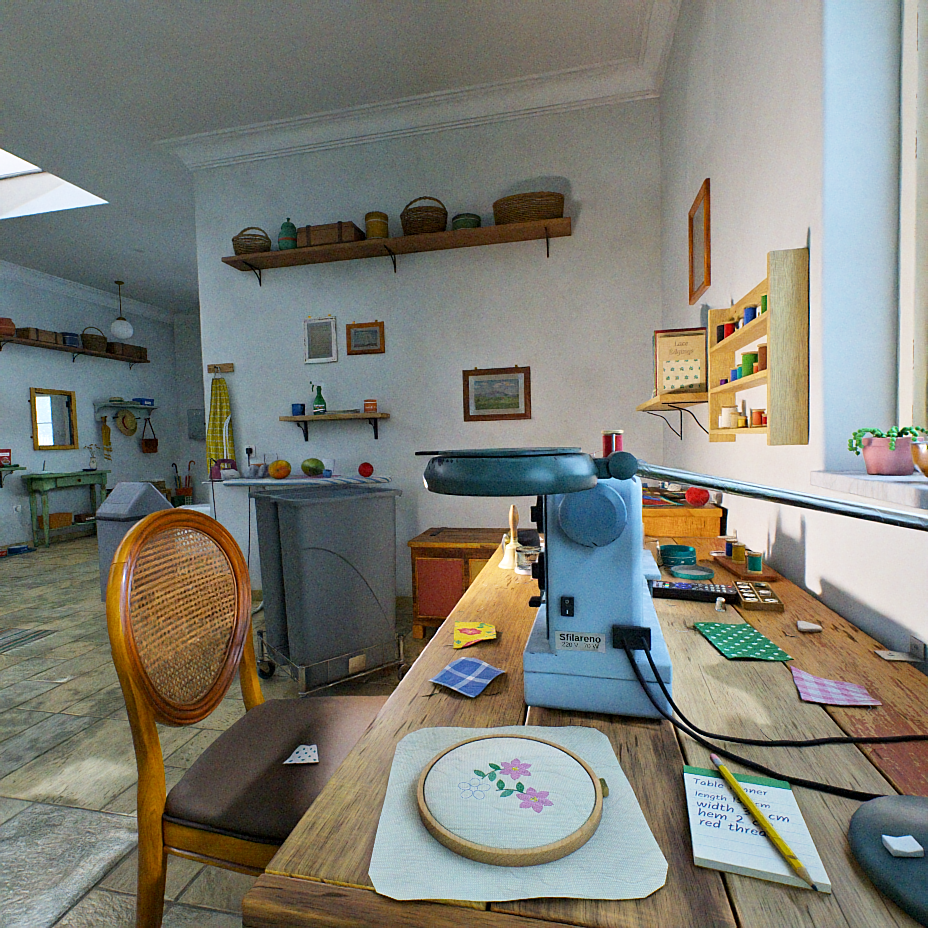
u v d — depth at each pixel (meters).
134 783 1.755
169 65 2.870
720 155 1.781
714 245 1.878
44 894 1.324
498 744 0.565
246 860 0.920
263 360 3.661
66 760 1.892
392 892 0.394
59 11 2.496
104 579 3.756
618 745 0.577
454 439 3.397
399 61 2.888
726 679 0.722
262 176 3.589
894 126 1.020
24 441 6.069
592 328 3.176
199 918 1.245
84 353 6.727
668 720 0.624
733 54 1.617
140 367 7.692
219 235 3.683
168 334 8.227
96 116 3.292
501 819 0.454
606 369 3.171
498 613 1.020
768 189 1.342
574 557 0.624
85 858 1.437
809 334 1.118
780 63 1.250
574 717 0.637
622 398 3.160
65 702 2.328
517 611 1.028
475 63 2.920
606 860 0.420
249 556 3.766
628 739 0.588
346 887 0.403
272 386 3.656
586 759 0.551
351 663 2.227
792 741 0.567
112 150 3.673
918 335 0.983
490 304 3.301
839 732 0.589
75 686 2.481
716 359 1.658
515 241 3.237
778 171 1.274
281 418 3.467
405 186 3.378
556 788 0.492
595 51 2.854
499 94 3.134
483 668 0.771
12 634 3.190
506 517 3.350
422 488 3.460
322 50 2.791
